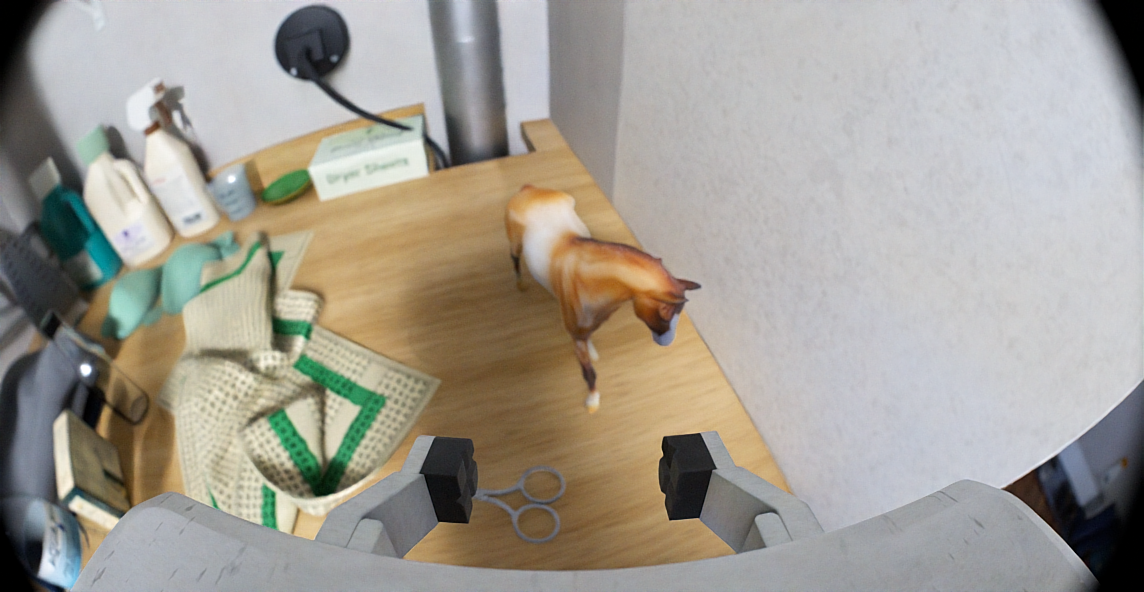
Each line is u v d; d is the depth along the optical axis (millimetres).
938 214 121
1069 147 51
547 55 598
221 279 395
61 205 291
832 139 170
